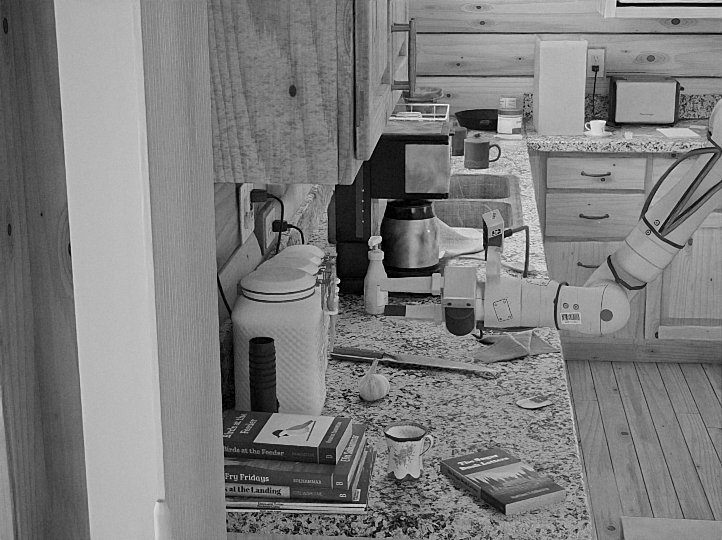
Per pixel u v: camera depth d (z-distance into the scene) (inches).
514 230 76.40
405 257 113.88
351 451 74.69
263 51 67.08
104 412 54.90
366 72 67.96
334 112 67.56
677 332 198.56
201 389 62.29
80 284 53.48
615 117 203.80
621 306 70.93
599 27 210.67
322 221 141.86
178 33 56.33
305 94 67.46
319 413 85.65
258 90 67.64
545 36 204.48
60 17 50.63
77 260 53.21
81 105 51.48
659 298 197.41
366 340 101.88
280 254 97.72
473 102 215.29
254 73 67.42
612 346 204.16
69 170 52.23
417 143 109.69
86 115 51.57
